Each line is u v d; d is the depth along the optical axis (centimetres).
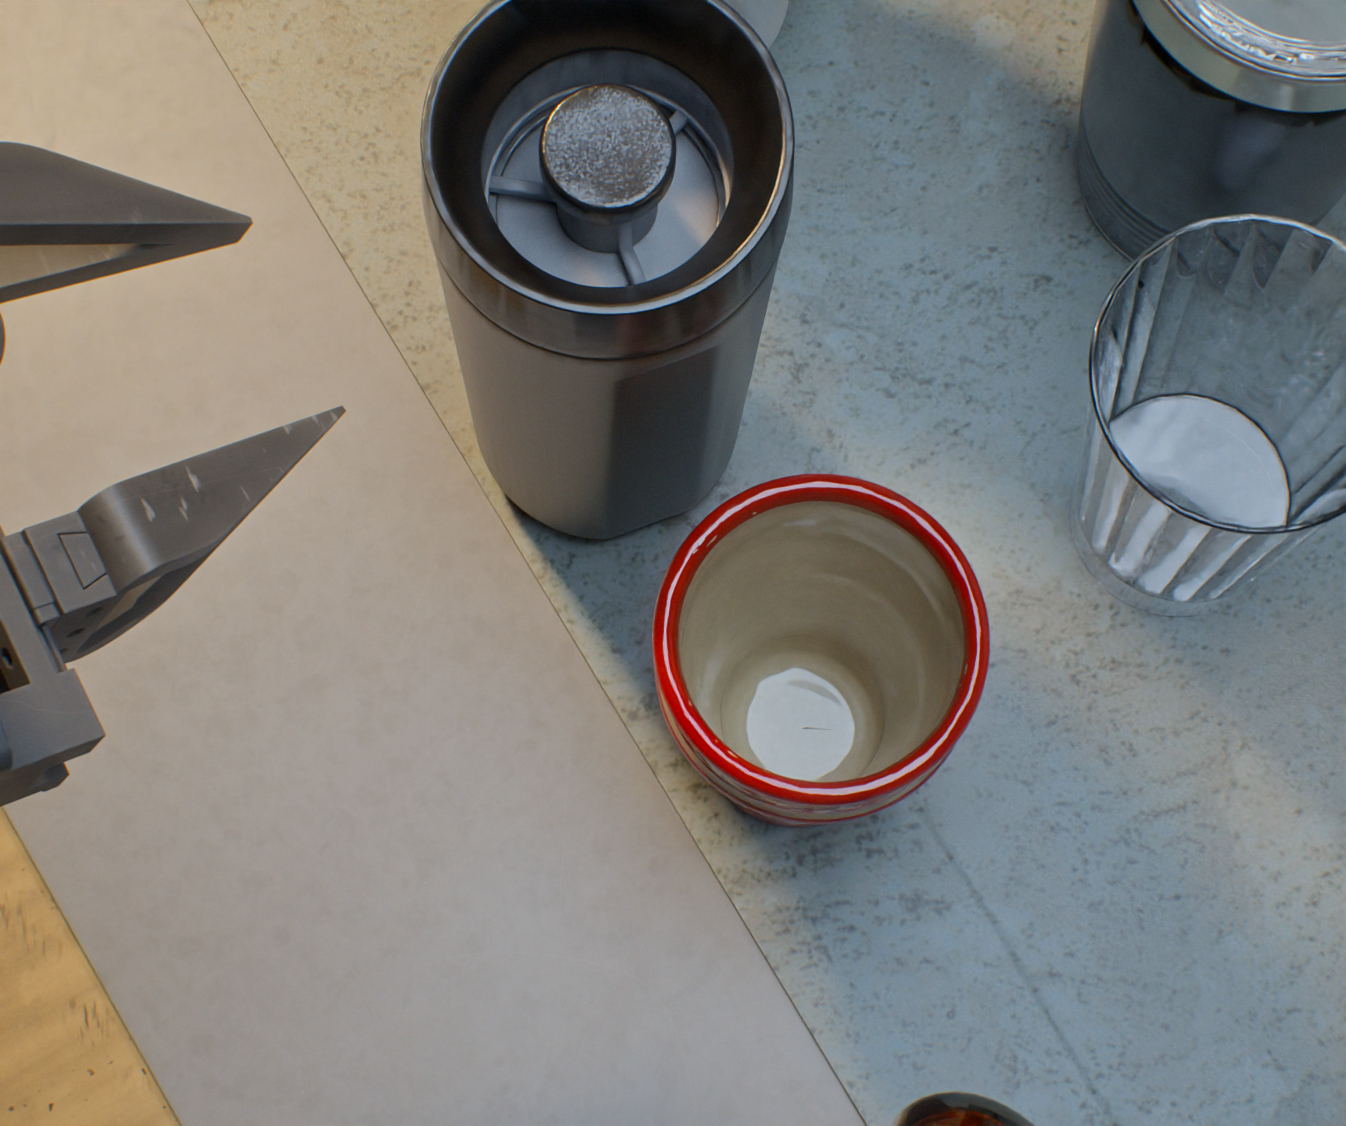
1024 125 104.2
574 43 82.8
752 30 81.2
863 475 101.6
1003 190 103.7
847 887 98.9
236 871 98.9
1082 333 102.8
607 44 82.9
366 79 104.2
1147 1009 98.2
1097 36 93.6
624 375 83.7
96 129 103.9
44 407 101.9
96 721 73.5
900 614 93.6
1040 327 102.8
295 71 104.2
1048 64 104.7
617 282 84.5
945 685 91.5
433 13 104.7
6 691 75.6
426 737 99.9
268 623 100.6
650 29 82.5
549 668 100.4
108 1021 96.5
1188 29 86.3
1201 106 89.3
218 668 100.2
